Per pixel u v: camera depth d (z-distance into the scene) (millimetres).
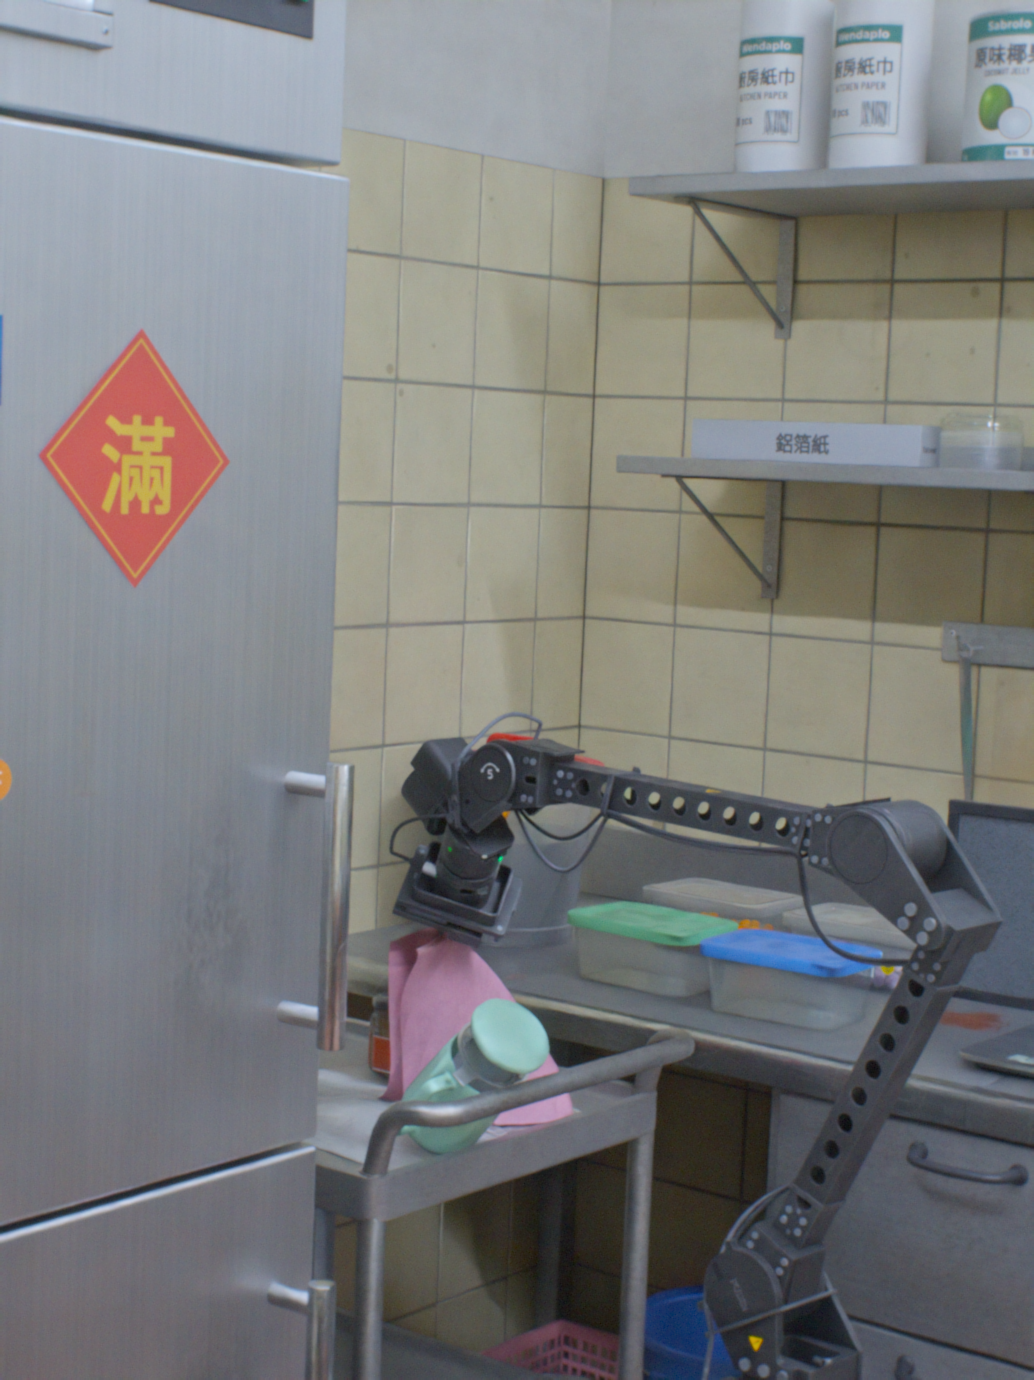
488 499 3247
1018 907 2791
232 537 1818
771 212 3143
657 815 2089
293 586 1875
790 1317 2026
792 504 3220
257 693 1854
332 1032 1869
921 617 3110
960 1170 2387
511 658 3318
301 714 1895
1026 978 2790
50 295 1660
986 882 2812
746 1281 2012
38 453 1665
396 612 3121
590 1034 2697
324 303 1873
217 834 1834
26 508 1661
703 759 3326
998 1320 2418
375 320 3040
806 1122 2544
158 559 1761
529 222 3263
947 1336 2454
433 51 3079
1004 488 2722
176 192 1742
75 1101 1746
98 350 1698
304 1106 1939
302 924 1918
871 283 3132
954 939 1878
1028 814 2774
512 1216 3435
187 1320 1856
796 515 3217
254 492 1832
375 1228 2124
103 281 1696
